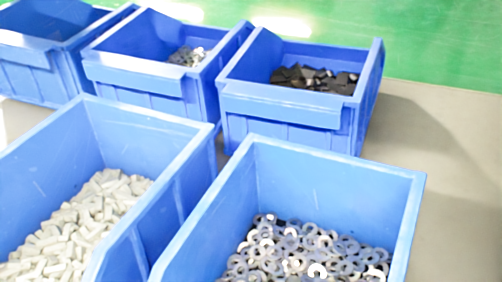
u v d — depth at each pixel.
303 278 0.272
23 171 0.303
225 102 0.339
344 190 0.284
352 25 3.492
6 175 0.293
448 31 3.333
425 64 3.013
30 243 0.306
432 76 2.901
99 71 0.375
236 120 0.367
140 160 0.349
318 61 0.478
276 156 0.290
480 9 3.563
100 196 0.333
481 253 0.310
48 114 0.452
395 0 3.783
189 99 0.380
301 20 3.600
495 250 0.312
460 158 0.380
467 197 0.347
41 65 0.400
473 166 0.372
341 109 0.313
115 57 0.378
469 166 0.372
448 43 3.204
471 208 0.339
